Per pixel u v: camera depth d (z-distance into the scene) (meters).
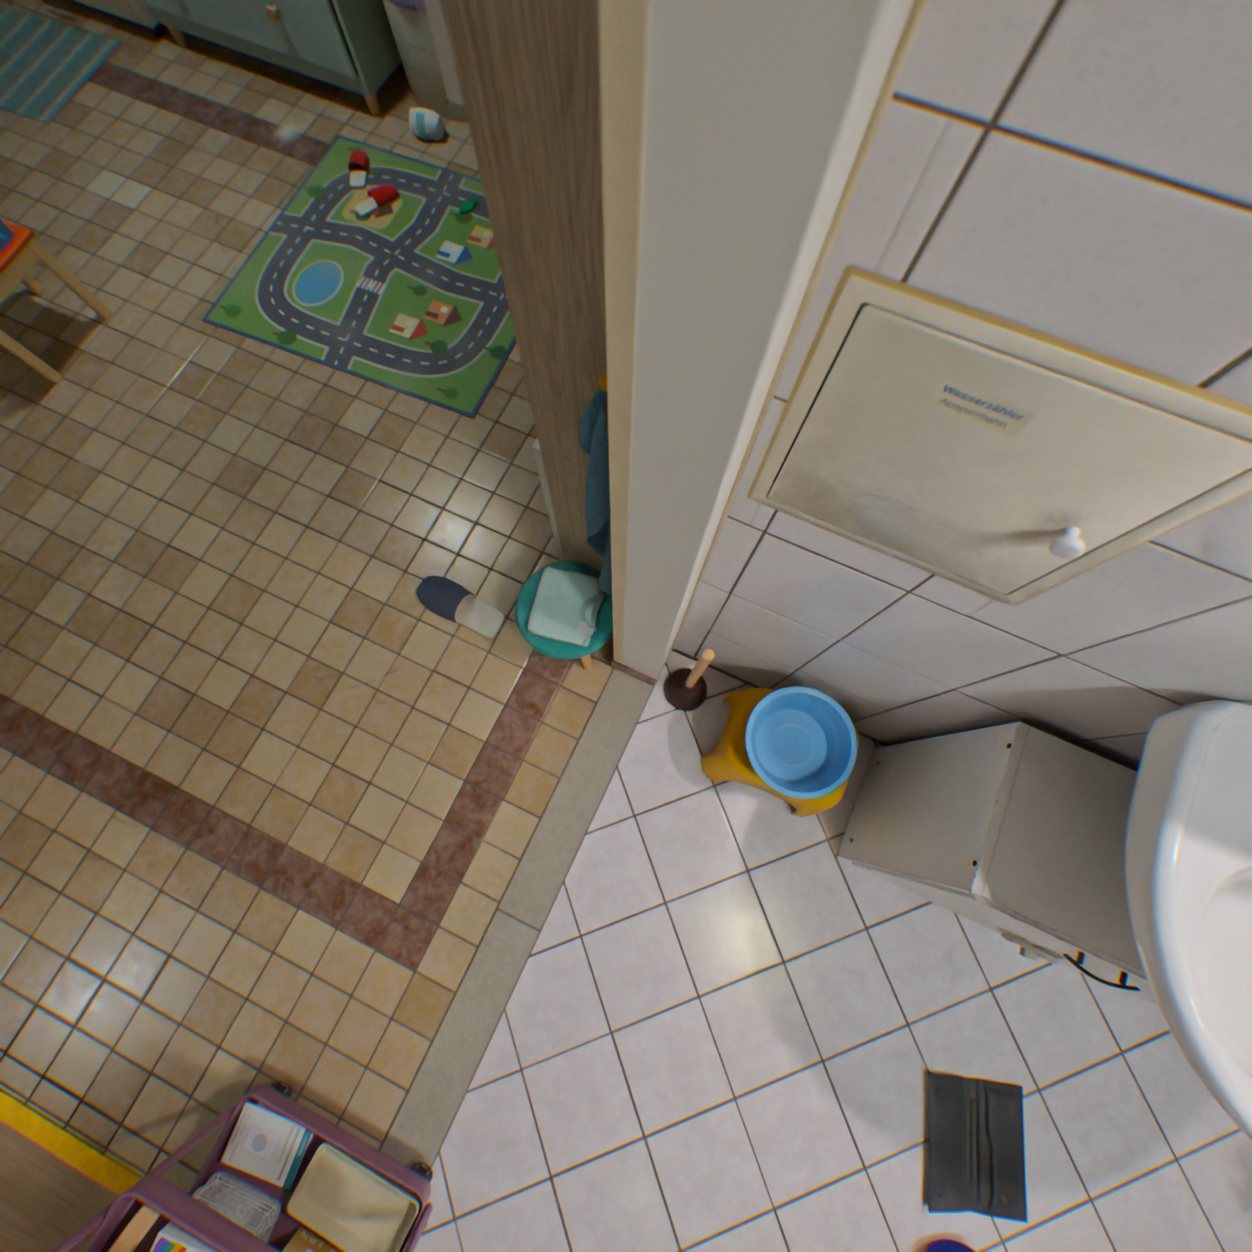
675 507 0.623
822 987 1.333
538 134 0.496
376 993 1.329
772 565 0.879
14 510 1.650
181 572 1.601
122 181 1.979
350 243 1.902
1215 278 0.333
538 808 1.437
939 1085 1.265
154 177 1.984
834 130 0.256
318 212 1.937
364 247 1.898
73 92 2.083
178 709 1.501
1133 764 0.957
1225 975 0.708
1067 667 0.776
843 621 0.947
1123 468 0.463
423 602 1.554
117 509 1.651
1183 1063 1.293
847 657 1.076
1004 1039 1.305
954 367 0.448
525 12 0.418
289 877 1.394
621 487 0.632
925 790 1.134
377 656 1.538
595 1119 1.264
